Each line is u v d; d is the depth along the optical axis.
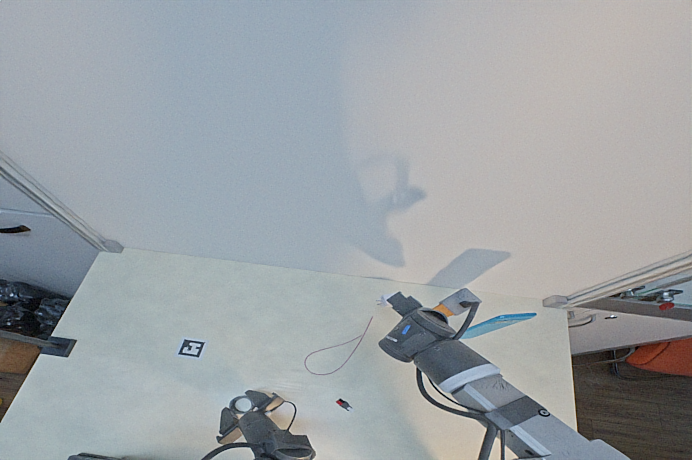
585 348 0.972
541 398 0.491
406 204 0.357
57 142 0.338
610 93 0.214
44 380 0.497
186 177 0.365
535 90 0.219
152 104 0.274
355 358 0.514
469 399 0.213
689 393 1.254
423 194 0.337
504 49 0.198
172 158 0.338
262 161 0.323
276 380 0.499
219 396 0.489
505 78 0.214
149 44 0.225
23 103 0.293
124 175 0.378
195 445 0.462
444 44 0.200
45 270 0.961
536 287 0.514
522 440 0.179
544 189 0.306
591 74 0.205
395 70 0.219
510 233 0.383
